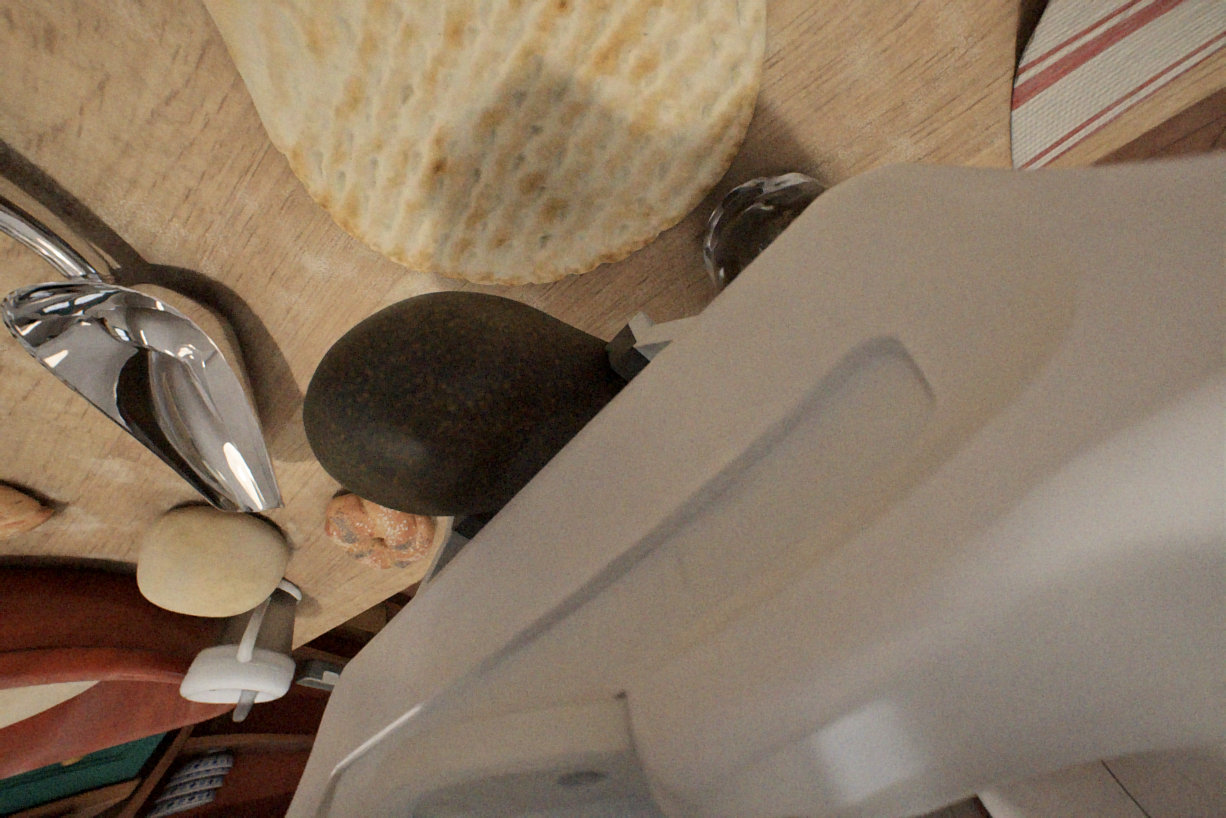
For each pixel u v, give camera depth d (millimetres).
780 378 59
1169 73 183
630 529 64
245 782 1489
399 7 131
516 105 161
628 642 55
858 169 200
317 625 507
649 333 118
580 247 208
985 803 357
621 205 195
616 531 66
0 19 138
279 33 131
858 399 51
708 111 172
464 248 200
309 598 450
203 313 183
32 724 480
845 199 68
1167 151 1042
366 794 77
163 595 283
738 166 198
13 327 171
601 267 228
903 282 51
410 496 106
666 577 58
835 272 62
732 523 55
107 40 139
